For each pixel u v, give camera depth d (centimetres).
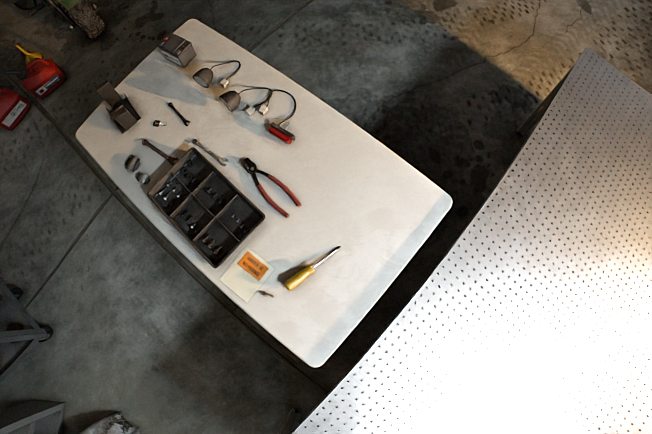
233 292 114.0
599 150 121.6
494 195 117.4
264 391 175.7
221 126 126.2
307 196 120.7
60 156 204.1
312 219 119.0
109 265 189.1
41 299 183.9
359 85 212.4
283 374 177.7
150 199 116.4
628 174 119.6
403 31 222.0
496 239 114.2
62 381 173.7
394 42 219.9
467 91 212.4
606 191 118.0
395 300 186.0
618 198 117.4
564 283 110.8
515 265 112.3
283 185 120.1
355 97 210.6
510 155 203.4
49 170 202.0
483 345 106.9
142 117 127.6
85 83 216.1
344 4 227.2
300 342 110.7
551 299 109.7
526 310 109.1
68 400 171.5
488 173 200.8
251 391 175.6
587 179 118.9
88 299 184.6
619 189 118.2
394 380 104.9
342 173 122.4
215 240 117.3
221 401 174.1
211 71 124.3
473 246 113.7
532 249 113.4
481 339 107.4
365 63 216.0
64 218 195.0
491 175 200.6
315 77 213.6
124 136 125.9
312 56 217.1
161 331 181.7
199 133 125.7
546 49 221.9
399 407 103.0
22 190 199.2
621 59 222.2
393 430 101.4
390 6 227.1
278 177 122.1
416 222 118.9
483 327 108.2
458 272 112.0
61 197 197.9
